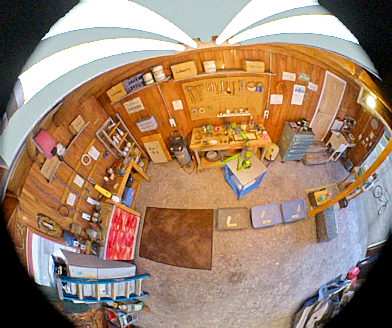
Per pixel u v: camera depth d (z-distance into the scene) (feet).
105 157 6.745
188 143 9.488
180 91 5.907
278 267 4.119
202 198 8.081
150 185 9.612
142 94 5.926
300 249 4.243
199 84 5.447
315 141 7.304
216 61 4.319
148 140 9.209
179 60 4.332
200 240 6.372
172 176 9.718
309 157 7.103
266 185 7.568
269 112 6.400
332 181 5.757
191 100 6.318
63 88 0.269
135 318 2.328
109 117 6.979
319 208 4.011
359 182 1.346
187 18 0.561
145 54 1.110
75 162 4.401
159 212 7.985
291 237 4.981
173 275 5.129
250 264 4.818
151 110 6.968
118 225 5.538
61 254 1.580
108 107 6.351
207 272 5.047
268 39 0.794
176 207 8.029
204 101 6.334
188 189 8.717
